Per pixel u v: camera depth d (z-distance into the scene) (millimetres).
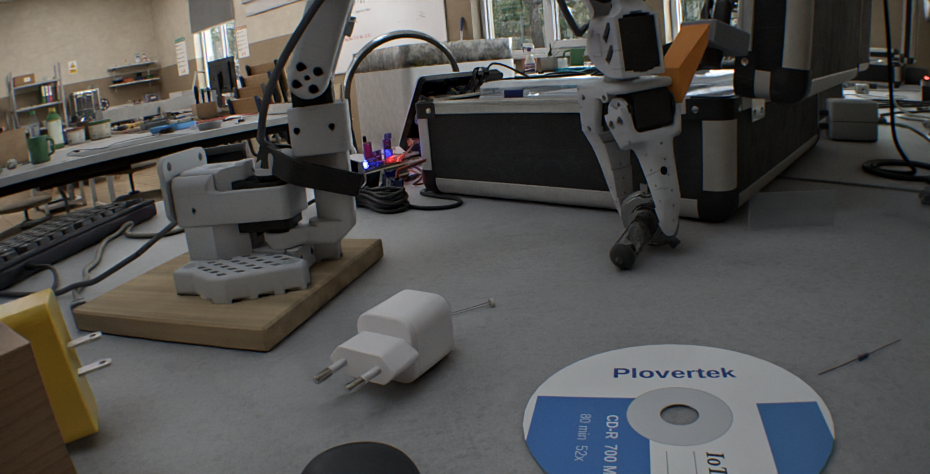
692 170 456
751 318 294
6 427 99
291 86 331
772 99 403
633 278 366
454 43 3313
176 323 323
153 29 9850
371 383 271
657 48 358
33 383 106
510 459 209
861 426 193
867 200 483
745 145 469
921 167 593
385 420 241
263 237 399
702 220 471
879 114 1064
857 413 201
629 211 413
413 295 285
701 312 308
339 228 372
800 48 377
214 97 4755
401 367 249
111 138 2744
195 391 273
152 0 9676
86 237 566
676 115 379
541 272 392
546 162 545
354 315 350
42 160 1902
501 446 217
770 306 304
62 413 214
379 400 256
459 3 5302
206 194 363
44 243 518
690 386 238
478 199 612
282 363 297
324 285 367
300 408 254
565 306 336
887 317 270
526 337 303
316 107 344
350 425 239
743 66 405
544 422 227
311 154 350
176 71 9526
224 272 348
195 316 327
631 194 410
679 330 292
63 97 8515
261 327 306
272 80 315
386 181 637
